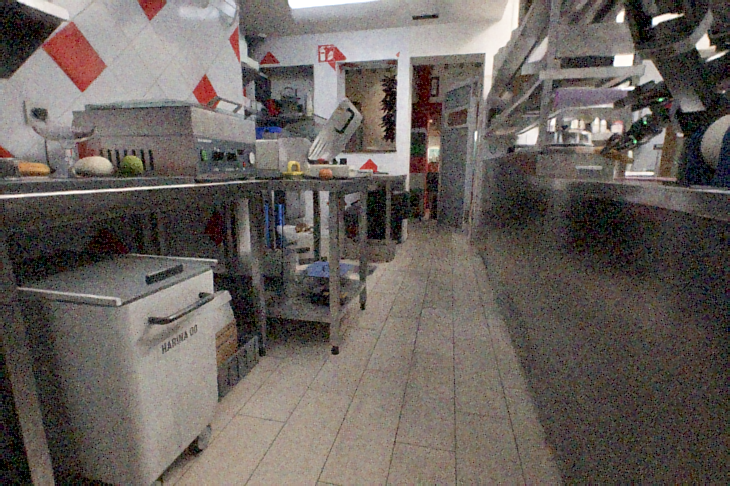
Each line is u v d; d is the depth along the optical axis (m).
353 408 1.402
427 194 8.420
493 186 3.057
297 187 1.633
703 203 0.519
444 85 6.861
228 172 1.414
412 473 1.105
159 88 1.965
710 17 0.541
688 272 0.552
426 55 4.093
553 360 1.182
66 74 1.492
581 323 0.963
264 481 1.072
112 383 0.826
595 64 1.687
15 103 1.324
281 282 2.125
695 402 0.521
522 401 1.453
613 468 0.748
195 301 1.013
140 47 1.833
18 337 0.738
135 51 1.806
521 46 2.296
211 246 2.475
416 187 6.321
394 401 1.446
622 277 0.756
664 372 0.597
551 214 1.299
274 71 4.734
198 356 1.045
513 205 2.067
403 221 4.530
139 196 0.971
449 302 2.530
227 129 1.393
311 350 1.846
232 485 1.058
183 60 2.127
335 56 4.319
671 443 0.569
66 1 1.476
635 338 0.692
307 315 1.786
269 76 4.877
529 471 1.116
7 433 0.957
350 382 1.573
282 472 1.104
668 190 0.604
